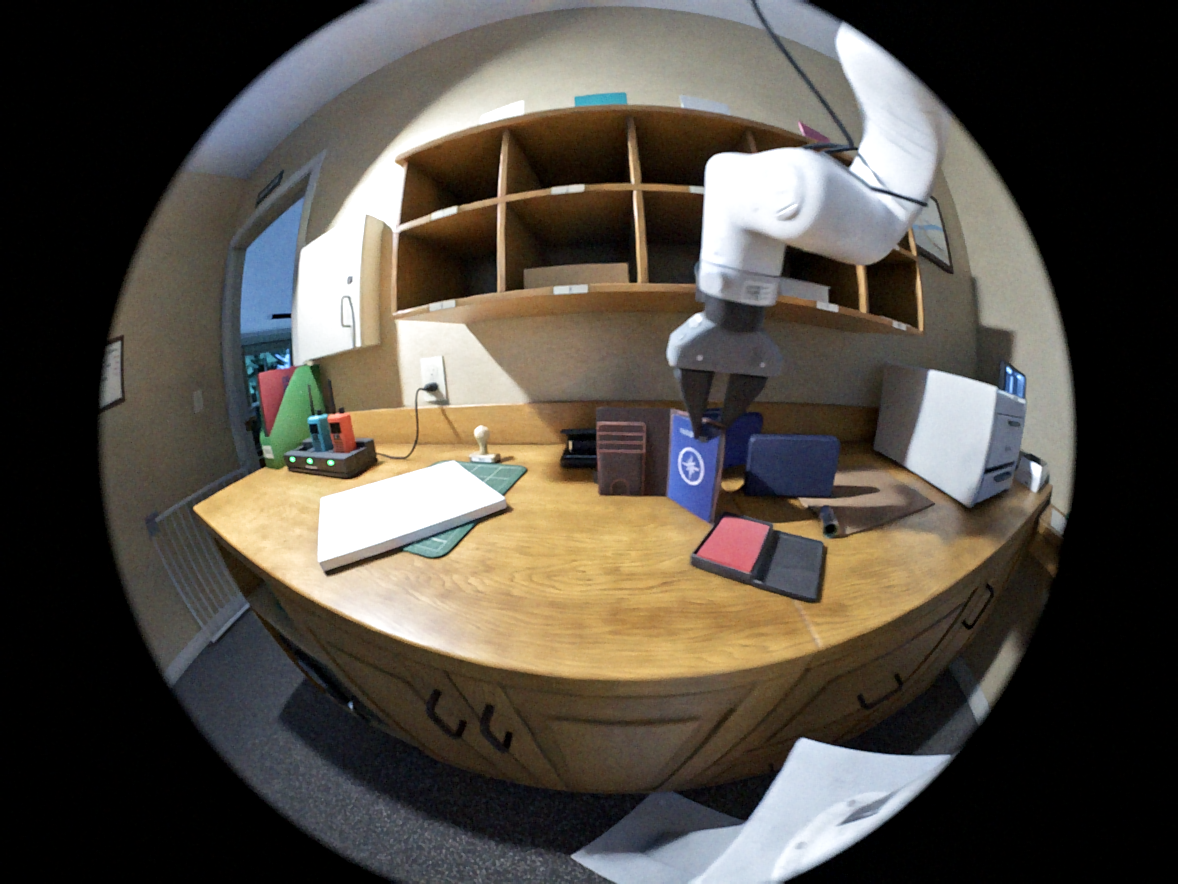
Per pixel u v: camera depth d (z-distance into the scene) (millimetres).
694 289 377
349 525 337
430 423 745
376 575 276
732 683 179
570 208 406
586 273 404
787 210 120
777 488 414
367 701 326
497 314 568
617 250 600
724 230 194
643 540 357
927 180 53
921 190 66
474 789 430
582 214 432
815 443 374
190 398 595
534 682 193
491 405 716
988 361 407
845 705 222
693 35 300
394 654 218
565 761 293
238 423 942
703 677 176
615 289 388
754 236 182
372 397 765
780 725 238
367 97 417
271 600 431
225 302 710
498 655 201
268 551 262
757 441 408
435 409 733
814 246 131
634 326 655
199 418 673
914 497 327
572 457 596
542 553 339
